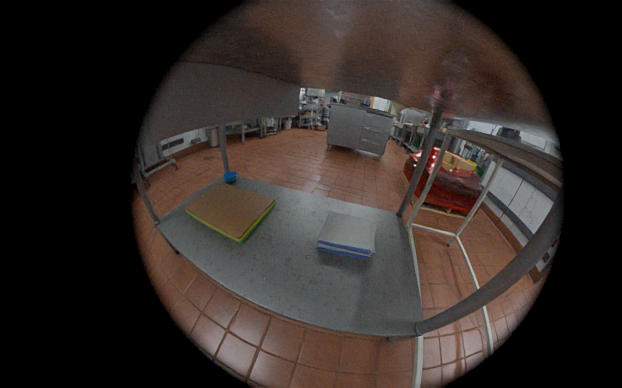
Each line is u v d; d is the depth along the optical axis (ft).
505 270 0.462
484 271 2.516
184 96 0.449
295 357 1.052
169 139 3.826
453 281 2.333
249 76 0.930
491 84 0.363
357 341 1.384
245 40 0.370
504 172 4.404
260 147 7.615
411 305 1.261
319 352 1.181
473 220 4.663
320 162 6.836
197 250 1.208
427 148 2.016
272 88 1.320
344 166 6.905
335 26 0.338
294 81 1.521
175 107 0.418
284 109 1.725
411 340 1.387
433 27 0.222
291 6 0.204
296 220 2.162
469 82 0.469
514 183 3.782
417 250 3.068
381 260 1.792
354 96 7.971
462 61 0.332
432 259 2.860
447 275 2.475
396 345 1.331
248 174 4.688
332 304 1.209
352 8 0.225
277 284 1.261
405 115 14.583
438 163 2.420
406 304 1.272
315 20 0.298
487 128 9.897
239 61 0.630
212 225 1.508
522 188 3.331
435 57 0.398
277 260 1.510
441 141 10.866
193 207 1.610
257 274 1.285
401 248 2.021
